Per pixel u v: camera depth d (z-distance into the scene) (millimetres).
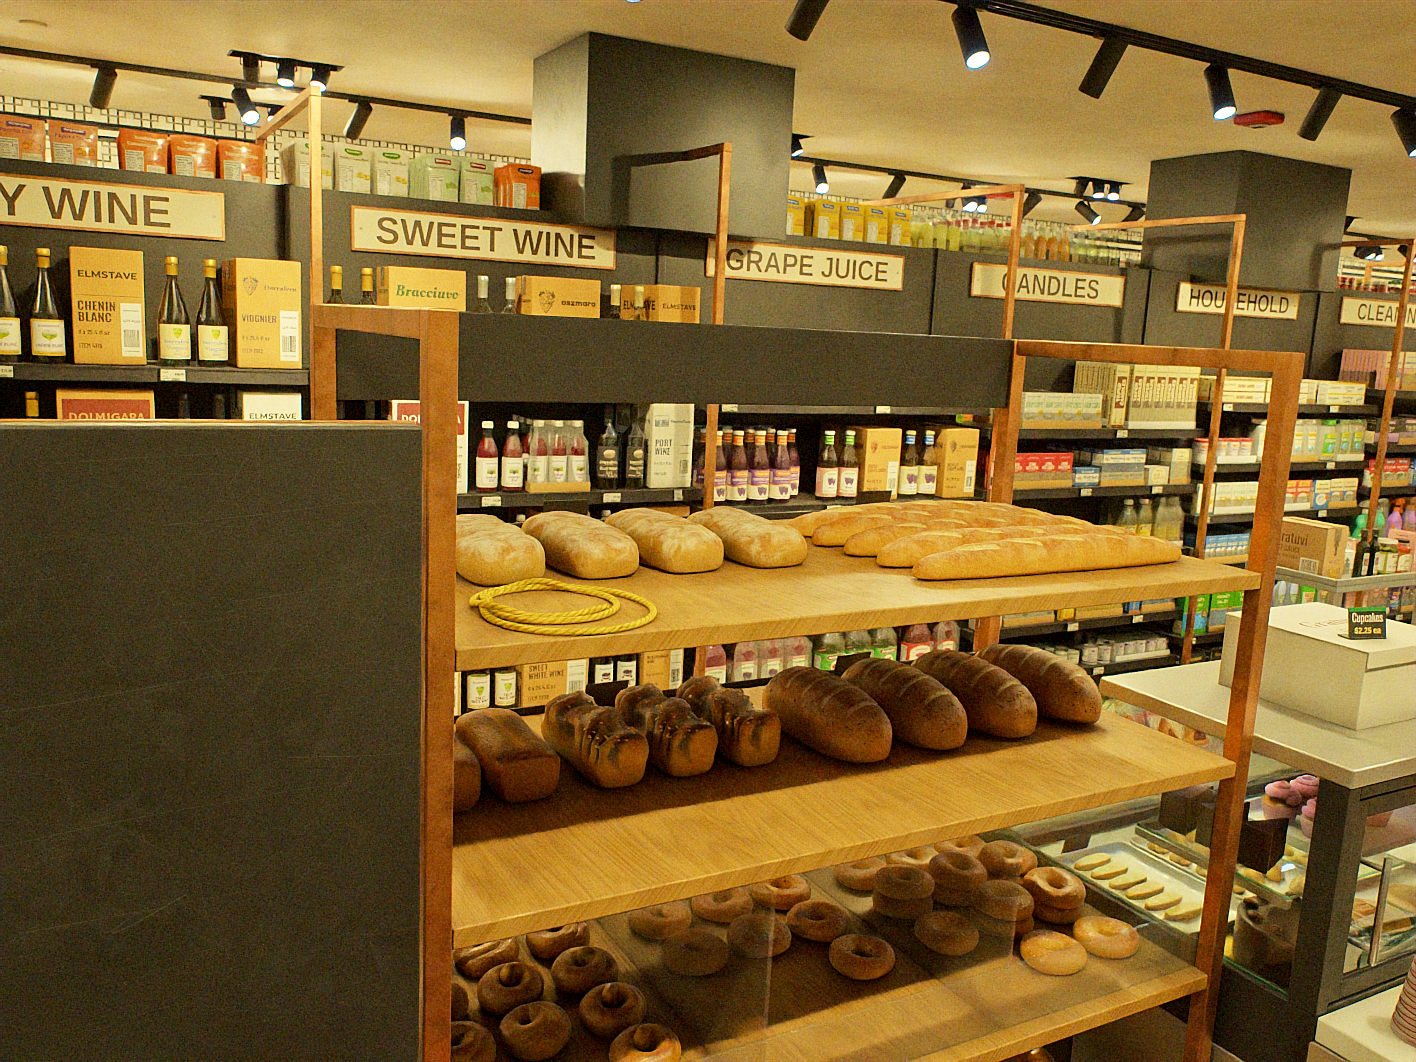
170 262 3133
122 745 910
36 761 882
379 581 986
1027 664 1970
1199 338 5680
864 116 4961
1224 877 1821
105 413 3101
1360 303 6230
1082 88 3447
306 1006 1020
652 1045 1549
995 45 3661
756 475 4135
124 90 5220
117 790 914
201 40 4144
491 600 1319
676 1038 1559
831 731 1698
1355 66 3699
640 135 3881
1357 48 3484
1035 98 4424
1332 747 1772
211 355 3200
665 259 4207
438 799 1154
